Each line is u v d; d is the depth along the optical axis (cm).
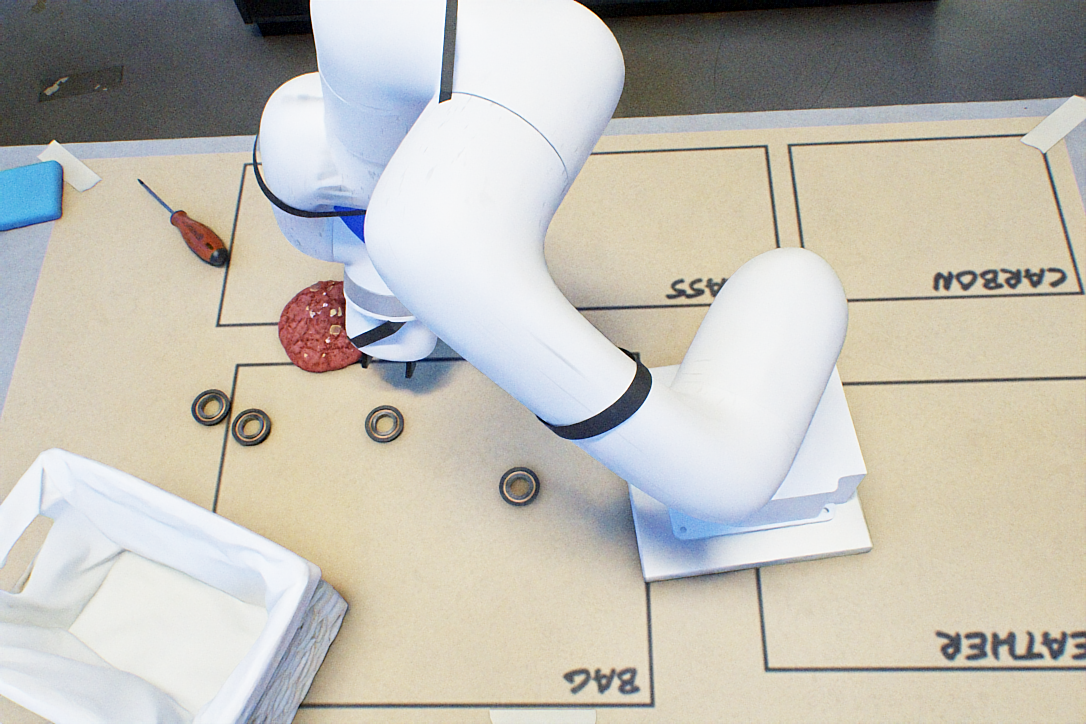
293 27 224.9
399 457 81.8
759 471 49.1
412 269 41.7
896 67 209.1
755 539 74.9
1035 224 86.9
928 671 71.1
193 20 232.0
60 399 86.9
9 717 74.9
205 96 221.0
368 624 75.9
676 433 46.3
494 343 43.3
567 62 44.2
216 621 75.8
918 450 78.5
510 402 83.3
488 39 44.1
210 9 233.2
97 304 91.0
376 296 69.6
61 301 91.5
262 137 58.1
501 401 83.4
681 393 50.9
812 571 75.0
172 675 73.7
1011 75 205.7
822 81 209.0
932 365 81.7
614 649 73.6
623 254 88.9
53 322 90.5
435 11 44.4
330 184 57.9
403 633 75.3
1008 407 79.5
